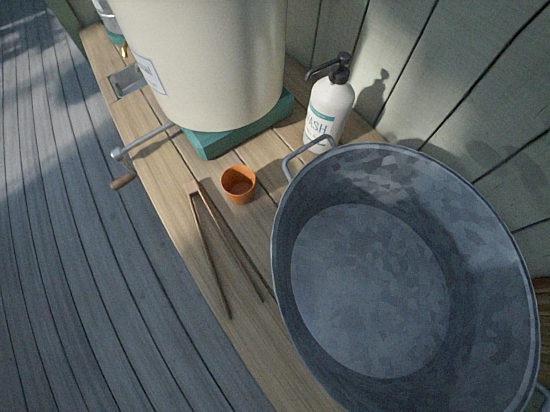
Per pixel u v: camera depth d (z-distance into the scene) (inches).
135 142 19.93
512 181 13.38
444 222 14.78
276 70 16.42
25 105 59.71
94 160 50.44
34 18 84.61
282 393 14.22
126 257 41.95
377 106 20.66
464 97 14.04
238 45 12.43
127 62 27.17
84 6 30.50
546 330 17.26
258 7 11.11
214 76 13.73
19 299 38.23
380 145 13.39
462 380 10.83
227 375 34.74
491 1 9.20
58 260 41.51
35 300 38.34
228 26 11.19
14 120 57.40
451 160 17.07
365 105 21.84
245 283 17.01
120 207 45.84
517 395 8.26
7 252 41.89
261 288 16.87
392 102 18.99
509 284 11.07
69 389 32.71
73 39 32.69
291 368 14.83
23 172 49.80
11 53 73.23
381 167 14.68
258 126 20.98
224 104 16.00
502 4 8.94
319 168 13.57
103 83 25.75
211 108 16.12
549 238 12.55
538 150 11.00
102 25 31.92
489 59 10.85
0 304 37.67
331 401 13.96
